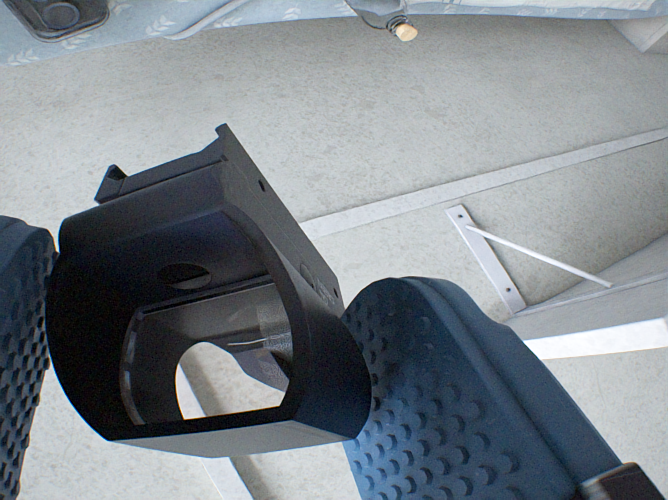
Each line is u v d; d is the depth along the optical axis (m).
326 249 0.398
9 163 0.365
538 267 0.441
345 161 0.449
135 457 0.280
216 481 0.275
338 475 0.306
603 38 0.762
